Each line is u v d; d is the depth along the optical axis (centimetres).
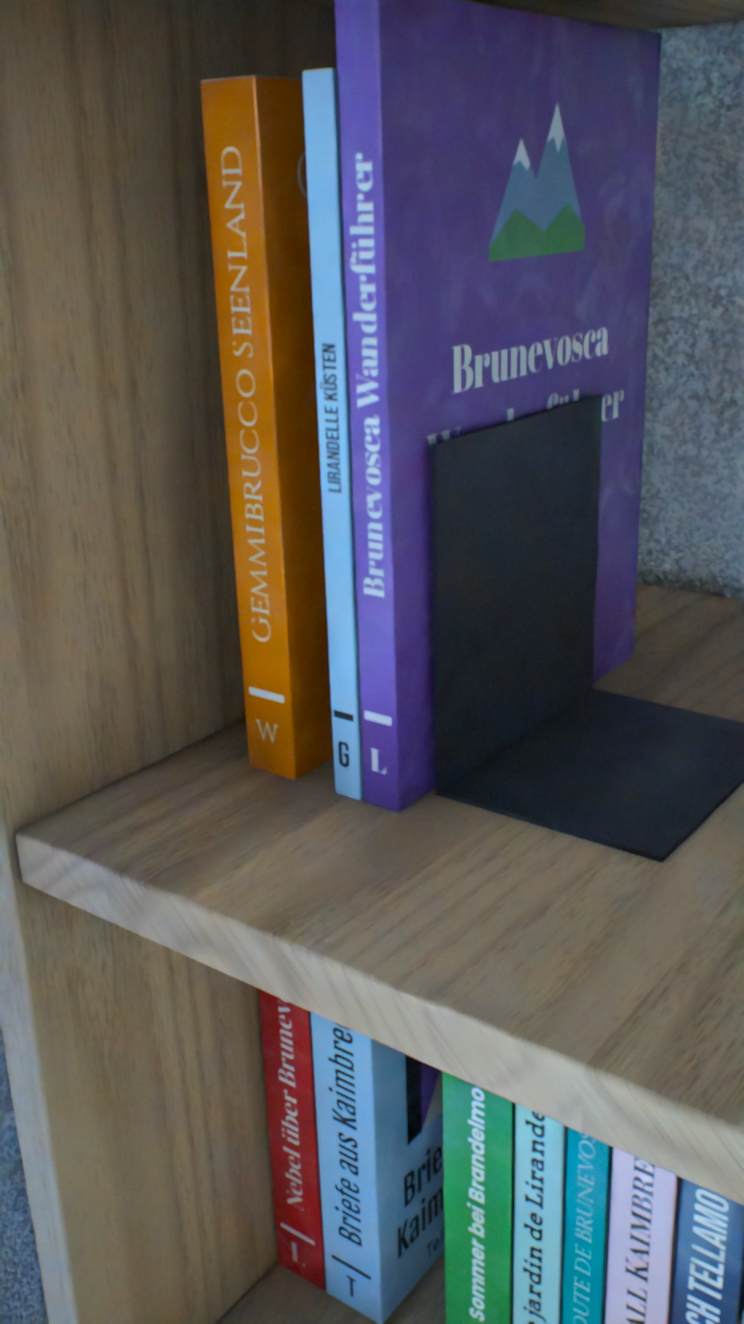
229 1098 58.6
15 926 46.2
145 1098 53.8
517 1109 50.6
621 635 58.0
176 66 44.5
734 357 66.6
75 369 43.5
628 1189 48.3
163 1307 57.6
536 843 43.1
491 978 35.9
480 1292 55.4
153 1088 54.1
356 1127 57.1
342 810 45.8
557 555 50.5
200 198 46.6
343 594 43.8
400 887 40.7
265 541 45.3
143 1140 54.2
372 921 38.8
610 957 36.7
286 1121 60.1
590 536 52.5
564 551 50.9
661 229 66.9
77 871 43.4
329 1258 61.4
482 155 41.8
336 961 36.9
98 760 47.8
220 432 49.8
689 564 71.7
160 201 45.1
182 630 50.2
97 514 45.5
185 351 47.4
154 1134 54.7
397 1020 35.9
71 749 46.6
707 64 63.0
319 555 46.7
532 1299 53.5
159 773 49.1
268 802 46.6
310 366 44.3
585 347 50.0
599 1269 50.5
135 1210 54.6
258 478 44.5
